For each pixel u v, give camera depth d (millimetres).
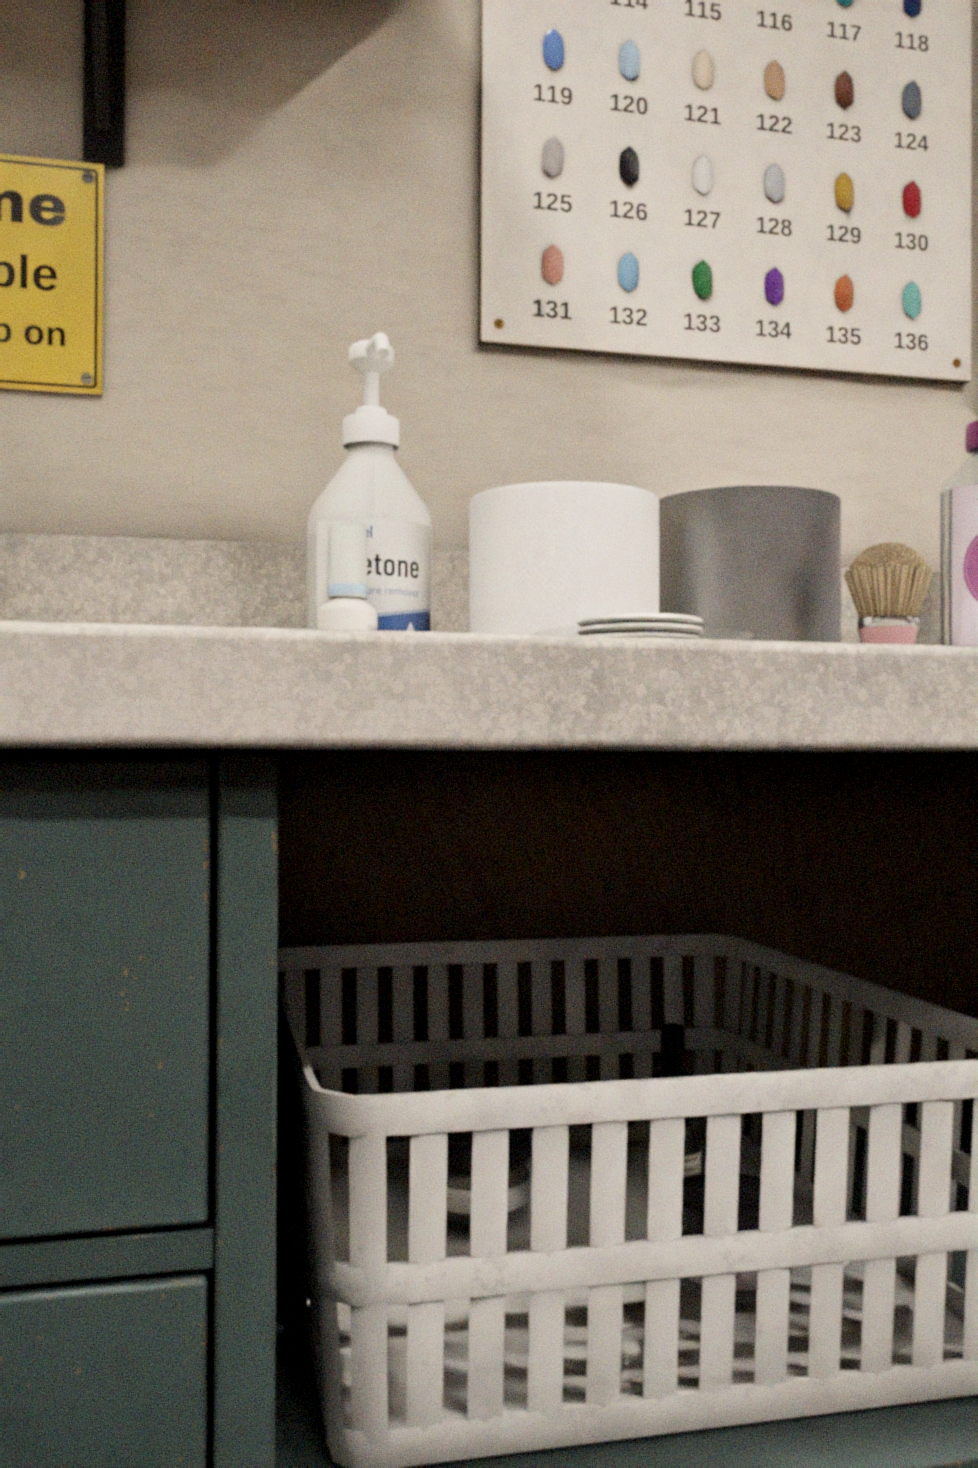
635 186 836
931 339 887
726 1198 447
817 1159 455
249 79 786
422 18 812
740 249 853
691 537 697
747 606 682
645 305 837
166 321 773
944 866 870
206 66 780
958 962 872
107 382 764
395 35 808
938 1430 452
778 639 682
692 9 846
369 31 804
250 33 786
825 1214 456
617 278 833
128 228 768
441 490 812
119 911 365
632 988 776
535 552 632
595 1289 438
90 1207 363
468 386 817
